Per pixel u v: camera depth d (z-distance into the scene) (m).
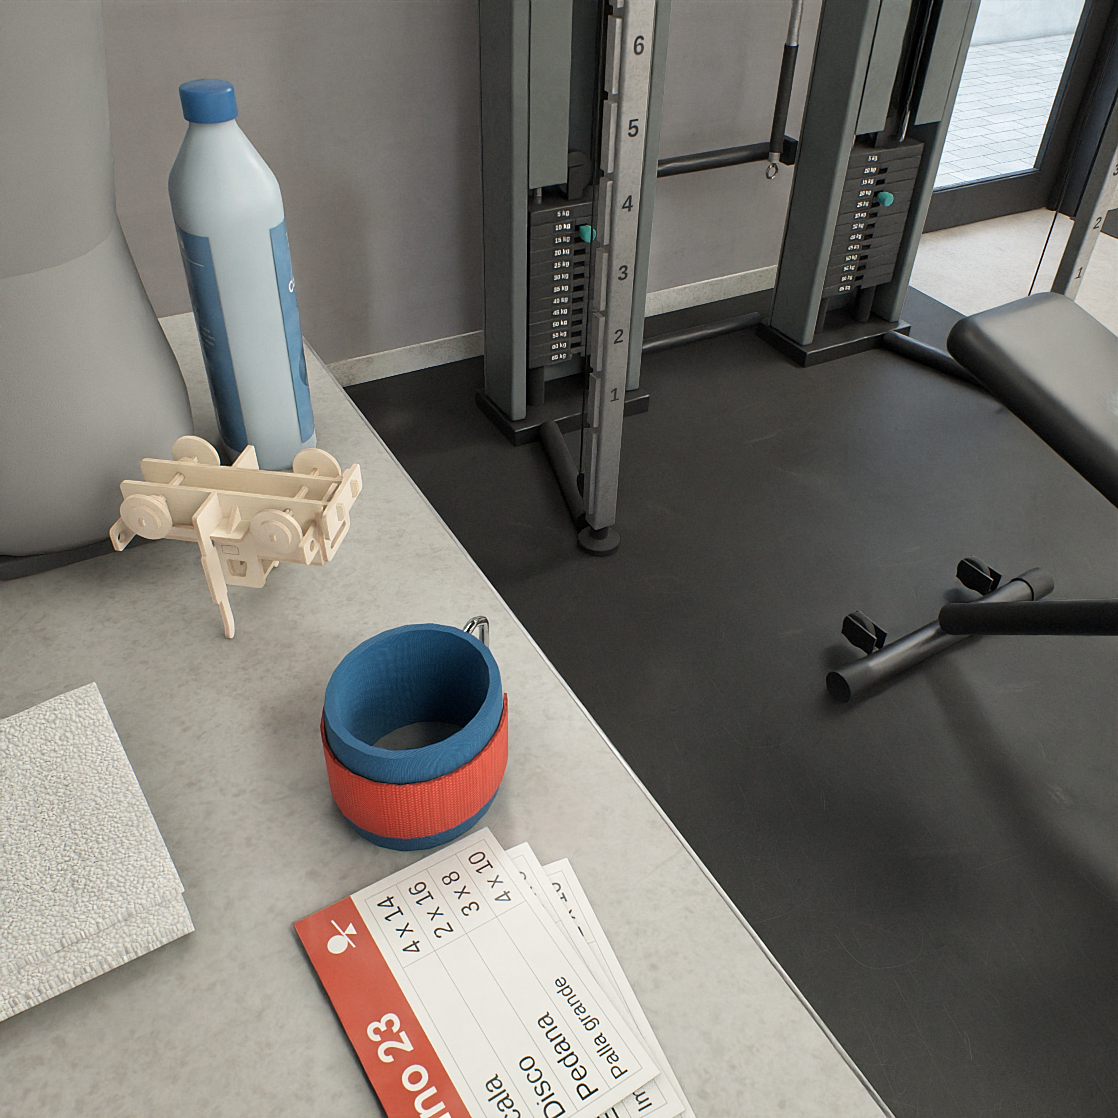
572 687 1.859
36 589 0.675
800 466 2.433
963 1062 1.354
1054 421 1.466
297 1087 0.435
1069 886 1.565
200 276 0.683
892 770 1.730
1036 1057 1.361
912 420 2.609
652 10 1.536
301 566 0.700
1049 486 2.396
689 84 2.663
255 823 0.538
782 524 2.255
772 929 1.496
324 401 0.868
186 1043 0.448
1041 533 2.254
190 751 0.574
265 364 0.727
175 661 0.627
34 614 0.656
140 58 2.032
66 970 0.455
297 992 0.468
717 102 2.735
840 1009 1.405
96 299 0.627
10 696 0.602
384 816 0.504
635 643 1.952
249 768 0.565
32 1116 0.424
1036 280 3.309
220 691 0.609
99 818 0.511
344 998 0.461
